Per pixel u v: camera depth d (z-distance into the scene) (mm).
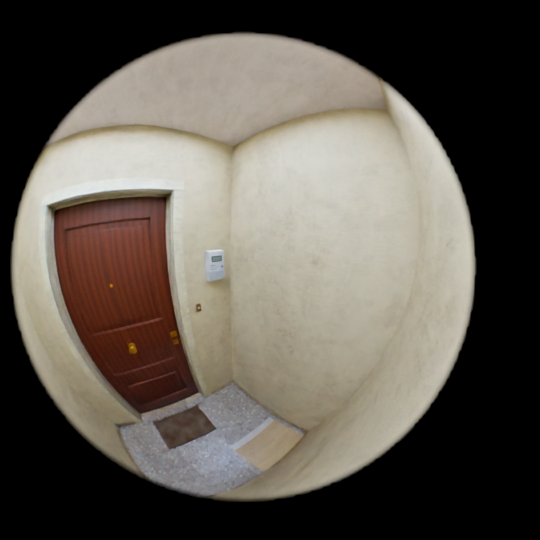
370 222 416
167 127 539
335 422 359
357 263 489
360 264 479
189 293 937
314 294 664
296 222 682
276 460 383
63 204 276
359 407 263
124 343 709
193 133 674
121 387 634
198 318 1018
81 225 435
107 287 623
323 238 593
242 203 940
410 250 290
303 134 513
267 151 706
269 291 883
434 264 136
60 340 257
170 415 855
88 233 486
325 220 569
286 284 784
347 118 301
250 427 848
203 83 242
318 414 622
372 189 371
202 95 329
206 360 1137
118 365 664
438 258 114
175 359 1024
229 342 1300
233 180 969
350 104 222
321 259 616
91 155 288
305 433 659
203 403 1122
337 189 492
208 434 724
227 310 1206
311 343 694
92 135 214
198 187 828
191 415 918
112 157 398
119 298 688
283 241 759
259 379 1092
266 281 890
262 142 712
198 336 1041
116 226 621
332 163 468
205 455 451
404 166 206
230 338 1298
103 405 372
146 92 179
